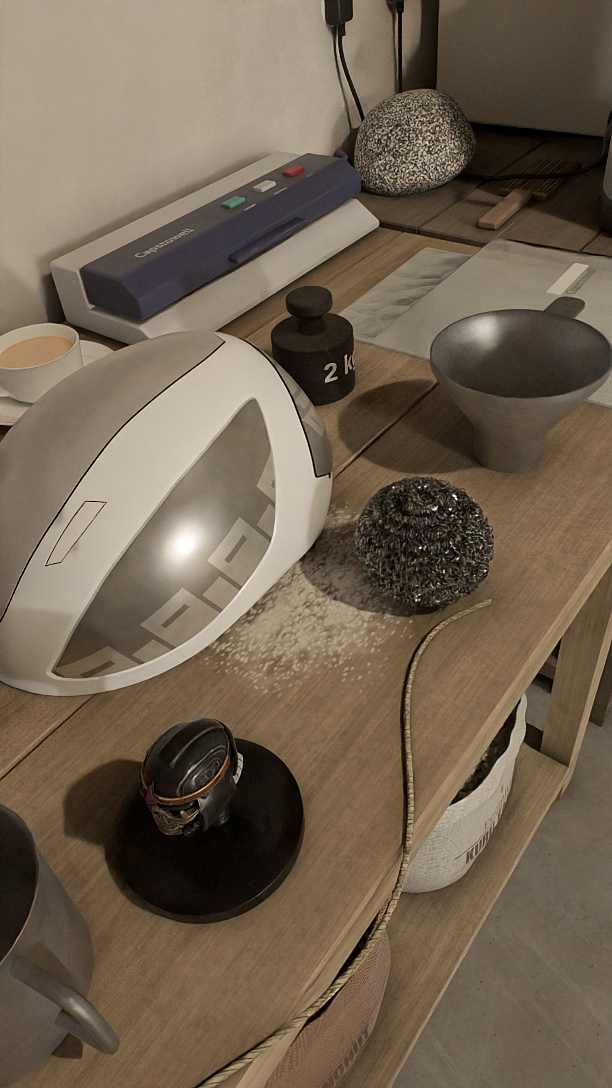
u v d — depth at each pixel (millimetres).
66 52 786
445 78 1222
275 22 986
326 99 1111
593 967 1144
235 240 841
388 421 688
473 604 524
